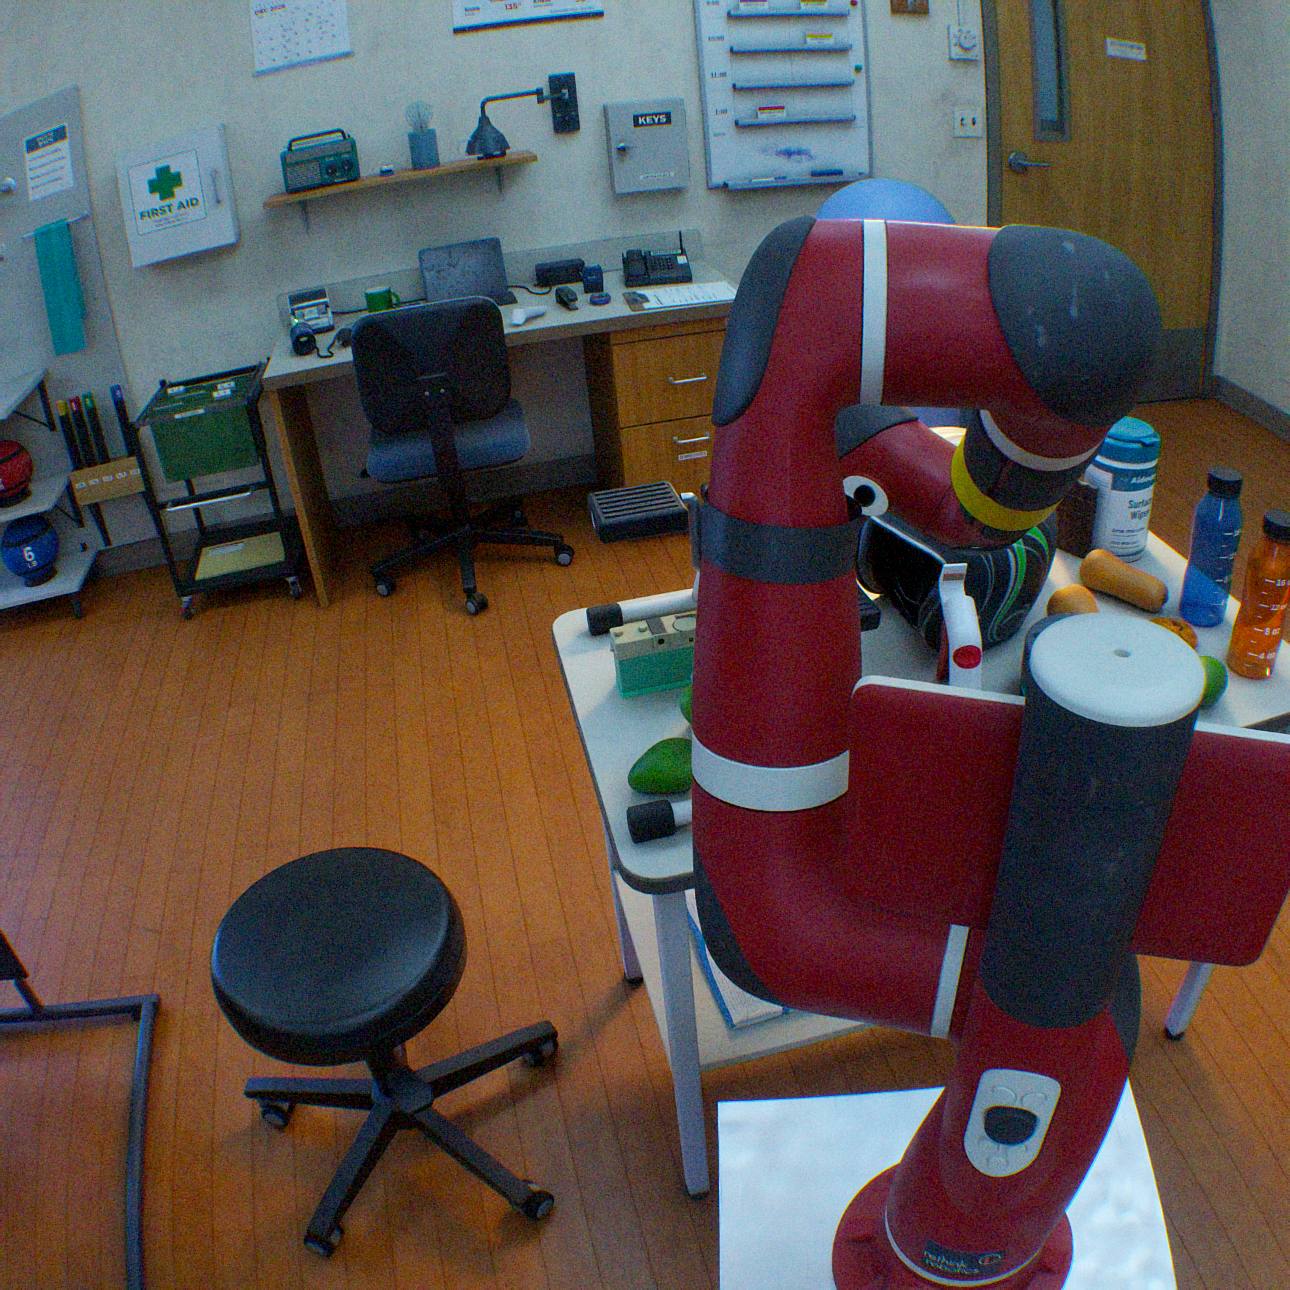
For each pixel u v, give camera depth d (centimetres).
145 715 267.3
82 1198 142.3
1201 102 335.2
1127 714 41.2
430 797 231.3
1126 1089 88.1
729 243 336.0
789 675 60.0
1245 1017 158.4
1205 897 50.8
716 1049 135.5
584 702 129.7
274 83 276.0
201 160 271.5
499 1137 157.3
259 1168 151.8
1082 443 60.4
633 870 104.6
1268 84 304.9
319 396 332.0
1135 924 50.6
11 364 295.8
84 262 286.7
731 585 59.2
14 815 233.2
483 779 235.3
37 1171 145.6
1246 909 50.3
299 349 278.4
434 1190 148.9
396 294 298.0
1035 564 124.2
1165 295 378.2
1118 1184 79.4
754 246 338.3
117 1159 150.9
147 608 319.5
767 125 315.7
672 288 301.5
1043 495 70.3
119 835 225.6
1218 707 117.3
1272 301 355.3
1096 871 46.1
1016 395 53.0
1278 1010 157.8
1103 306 48.7
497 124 299.8
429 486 356.8
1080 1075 55.4
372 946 129.3
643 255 330.1
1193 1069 151.9
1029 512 74.6
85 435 308.9
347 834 222.4
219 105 274.9
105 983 186.7
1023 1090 55.4
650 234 328.6
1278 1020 155.9
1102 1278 71.3
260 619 306.2
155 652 295.3
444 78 288.3
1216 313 386.5
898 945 63.0
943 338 51.2
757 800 63.5
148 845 222.3
